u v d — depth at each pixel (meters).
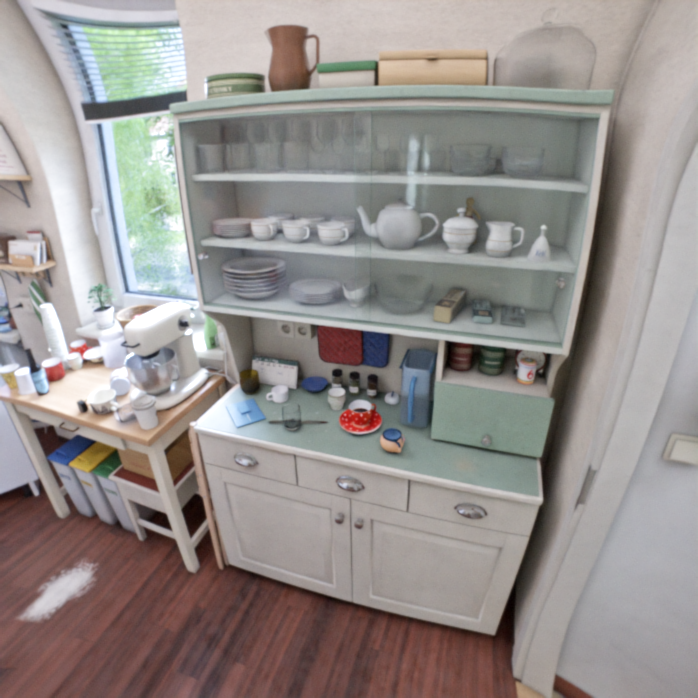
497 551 1.349
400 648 1.576
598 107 0.886
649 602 1.183
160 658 1.544
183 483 1.838
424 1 1.139
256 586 1.844
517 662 1.443
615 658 1.314
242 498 1.621
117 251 2.195
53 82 1.845
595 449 1.008
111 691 1.496
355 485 1.382
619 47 1.058
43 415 1.744
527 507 1.231
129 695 1.478
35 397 1.738
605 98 0.863
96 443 2.112
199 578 1.865
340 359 1.668
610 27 1.050
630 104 0.991
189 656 1.543
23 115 1.750
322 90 1.045
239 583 1.854
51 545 1.994
